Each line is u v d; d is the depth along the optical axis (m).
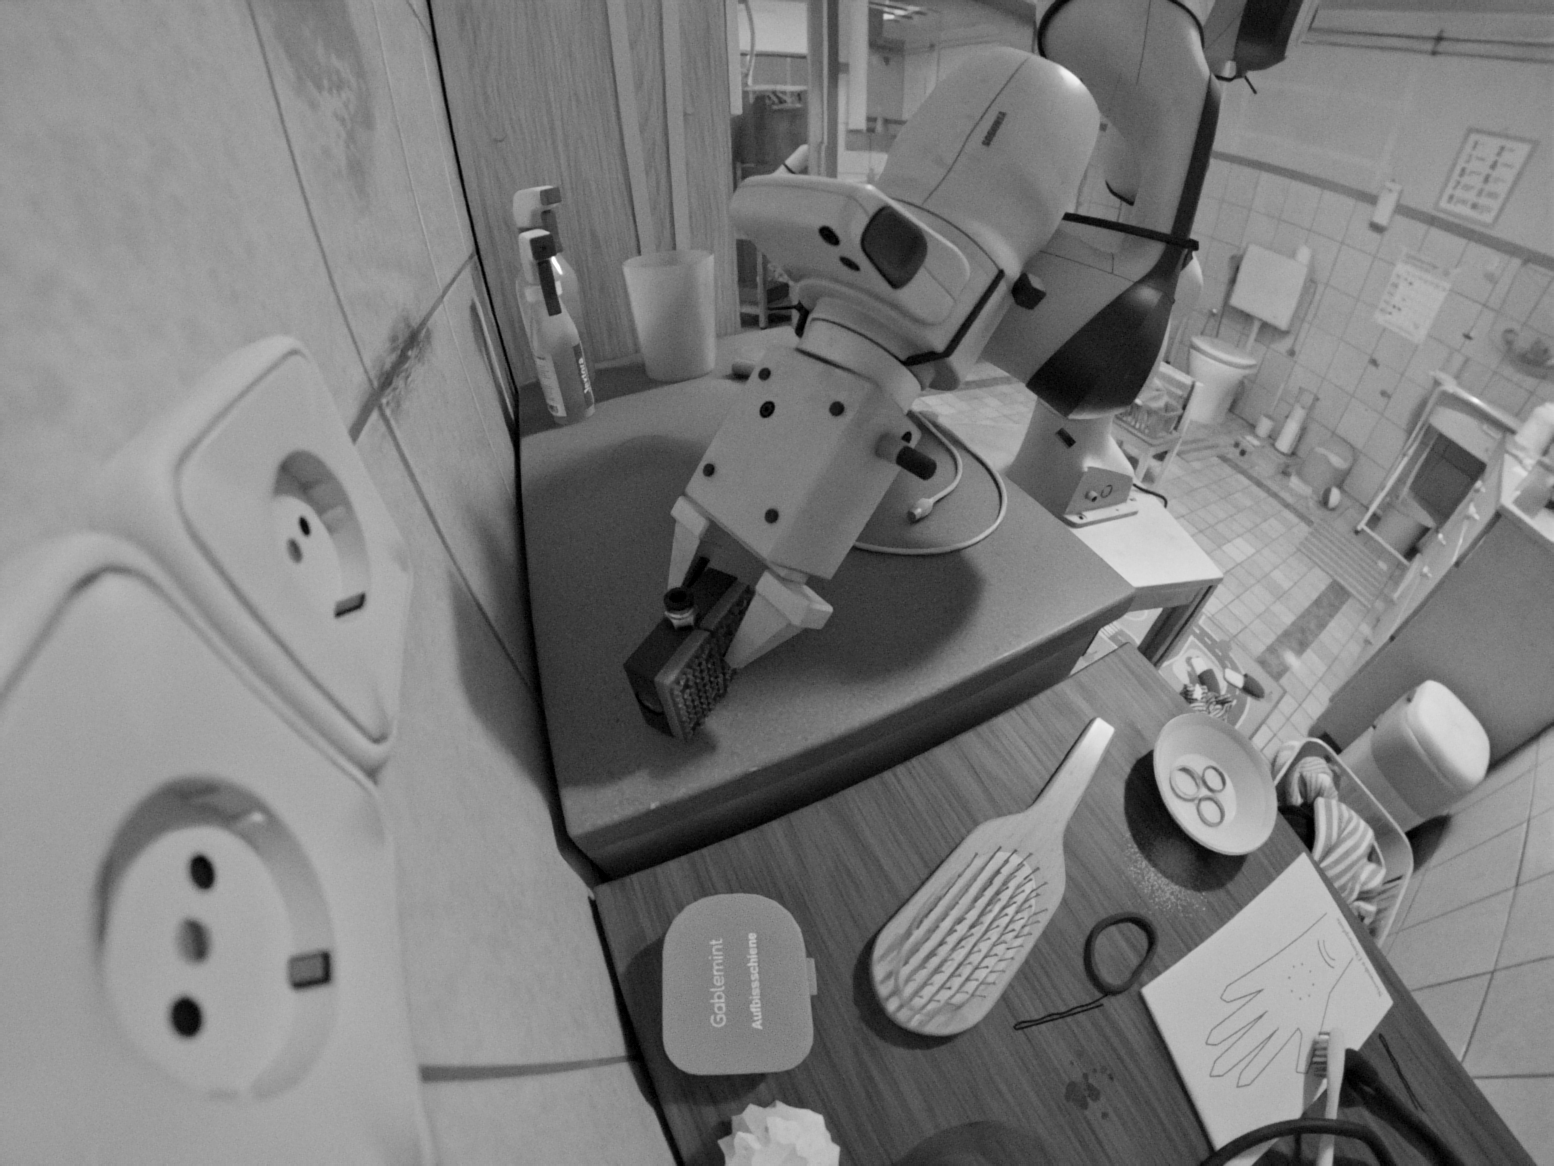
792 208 0.145
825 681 0.281
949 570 0.339
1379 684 0.831
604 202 0.506
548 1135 0.092
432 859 0.113
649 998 0.204
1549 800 0.341
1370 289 1.479
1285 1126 0.113
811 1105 0.171
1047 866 0.230
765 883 0.244
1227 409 2.422
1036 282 0.183
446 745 0.150
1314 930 0.181
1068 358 0.241
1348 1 0.814
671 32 0.386
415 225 0.232
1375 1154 0.090
